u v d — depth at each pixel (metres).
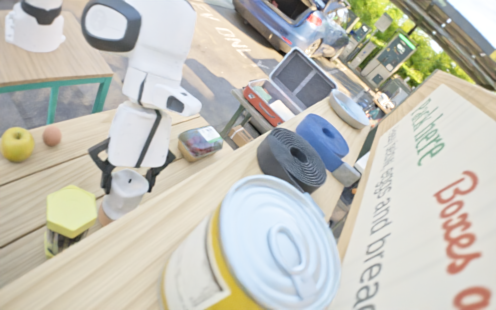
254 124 2.751
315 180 0.280
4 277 0.372
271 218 0.127
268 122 2.074
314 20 4.334
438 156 0.209
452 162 0.181
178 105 0.416
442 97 0.343
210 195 0.218
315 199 0.304
